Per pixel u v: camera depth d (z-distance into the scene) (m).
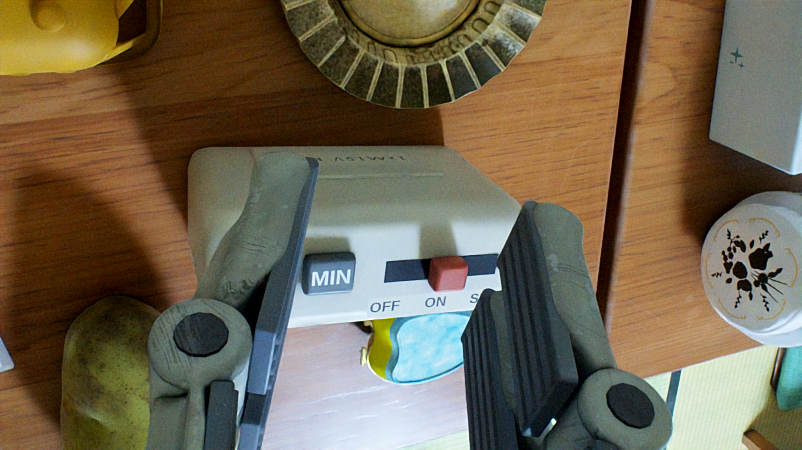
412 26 0.274
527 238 0.145
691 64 0.332
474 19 0.278
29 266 0.264
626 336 0.393
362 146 0.282
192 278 0.288
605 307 0.383
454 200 0.239
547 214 0.147
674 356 0.414
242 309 0.119
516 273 0.150
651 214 0.362
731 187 0.374
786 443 1.930
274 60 0.264
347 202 0.226
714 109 0.345
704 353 0.423
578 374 0.127
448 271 0.230
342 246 0.222
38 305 0.271
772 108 0.311
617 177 0.353
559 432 0.123
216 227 0.208
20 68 0.166
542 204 0.151
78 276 0.272
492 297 0.169
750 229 0.343
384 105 0.271
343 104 0.280
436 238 0.233
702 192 0.368
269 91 0.268
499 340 0.160
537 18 0.276
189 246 0.282
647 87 0.328
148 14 0.236
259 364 0.120
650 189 0.355
